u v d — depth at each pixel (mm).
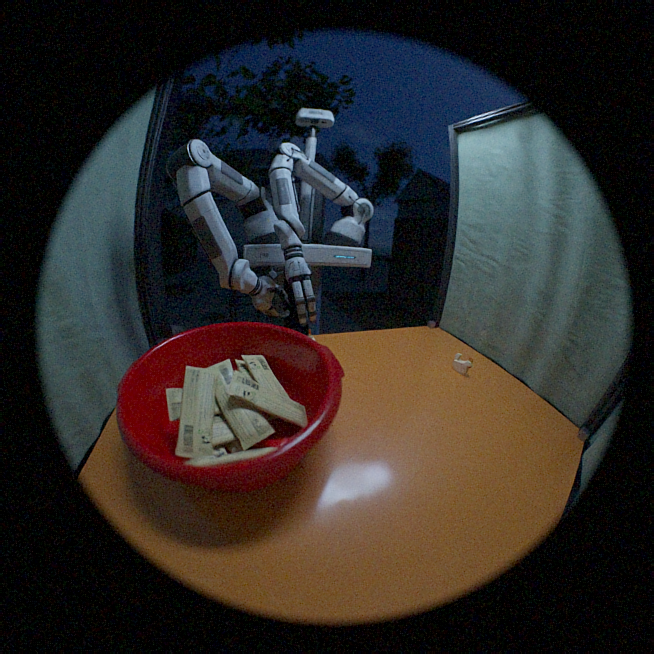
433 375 553
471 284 731
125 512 99
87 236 173
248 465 153
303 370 422
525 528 109
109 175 178
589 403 228
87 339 205
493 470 241
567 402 308
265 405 317
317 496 236
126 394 187
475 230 655
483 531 136
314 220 964
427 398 460
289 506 213
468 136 490
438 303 881
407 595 80
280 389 405
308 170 632
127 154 208
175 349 359
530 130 240
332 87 1763
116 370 303
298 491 240
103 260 251
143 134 224
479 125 411
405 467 287
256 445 307
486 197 556
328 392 270
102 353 259
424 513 198
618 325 165
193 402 254
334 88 1781
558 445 227
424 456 305
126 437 125
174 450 244
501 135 350
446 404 437
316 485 254
